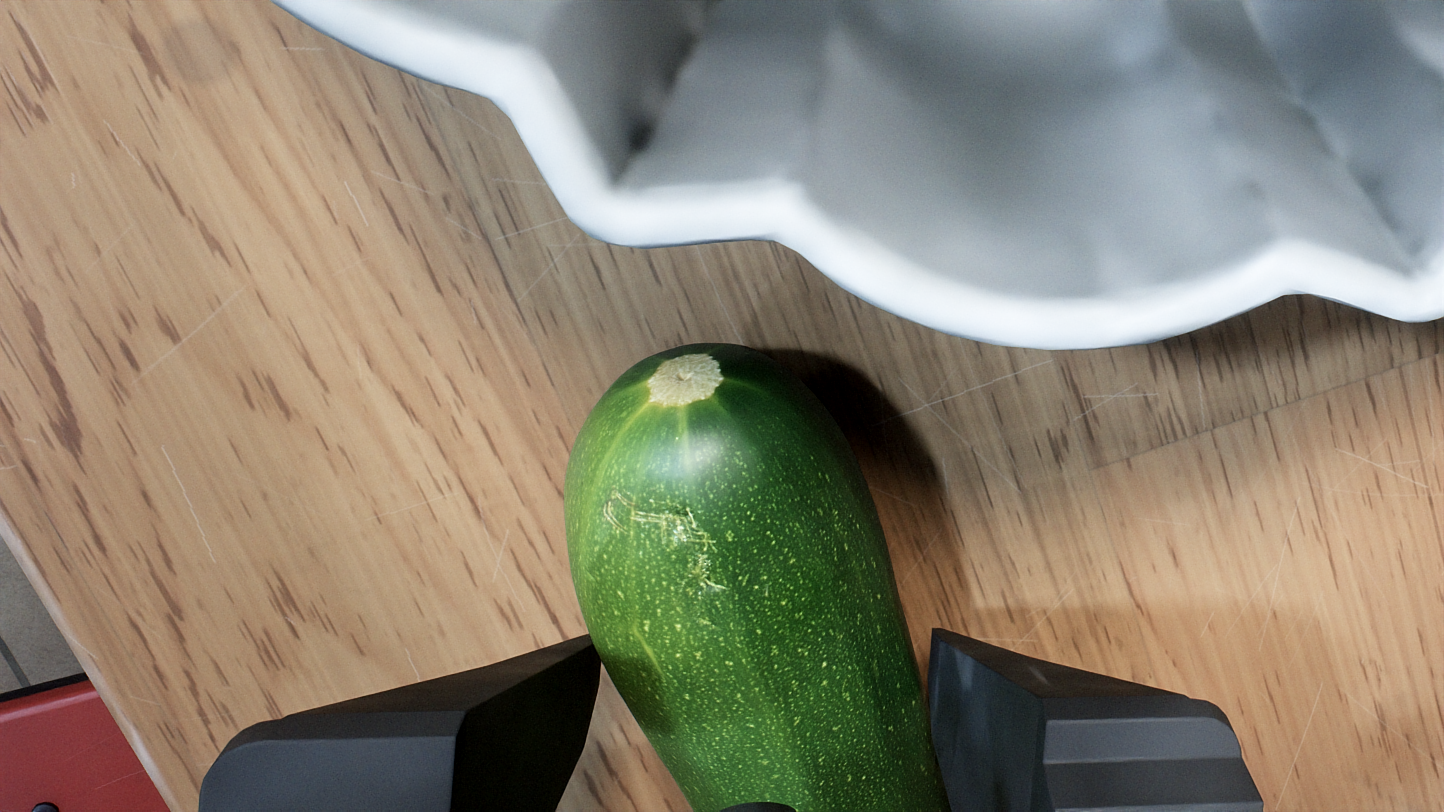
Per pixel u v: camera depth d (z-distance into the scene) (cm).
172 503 26.2
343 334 25.9
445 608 27.7
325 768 17.9
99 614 26.5
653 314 26.9
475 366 26.5
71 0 23.6
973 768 23.2
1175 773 19.9
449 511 27.2
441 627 27.8
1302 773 32.6
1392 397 30.4
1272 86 22.9
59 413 25.3
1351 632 31.8
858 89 19.8
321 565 27.0
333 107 24.8
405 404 26.5
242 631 27.1
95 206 24.5
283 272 25.4
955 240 18.0
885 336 27.8
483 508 27.3
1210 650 31.2
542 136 15.7
